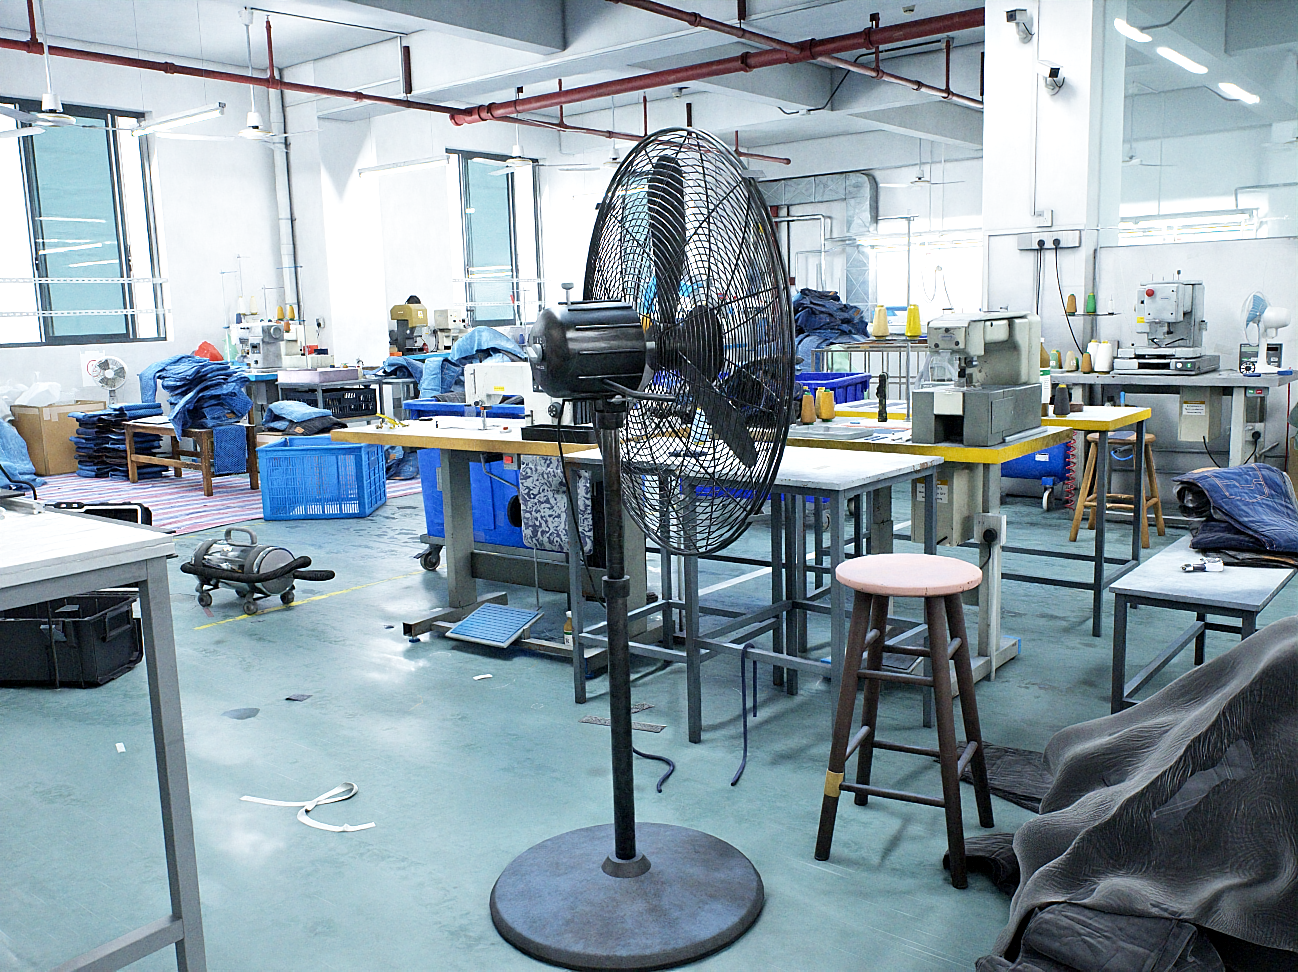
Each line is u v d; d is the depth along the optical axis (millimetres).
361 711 3355
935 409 3147
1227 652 2099
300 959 2066
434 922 2178
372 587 4886
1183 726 2024
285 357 9372
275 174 10675
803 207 16679
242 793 2799
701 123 12422
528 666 3732
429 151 12207
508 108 9747
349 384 8361
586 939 2040
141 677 3741
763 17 7297
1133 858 1893
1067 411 3845
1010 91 6369
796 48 7846
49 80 7155
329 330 10683
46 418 8776
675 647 3891
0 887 2366
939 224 15394
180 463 7757
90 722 3332
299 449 6503
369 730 3199
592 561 4028
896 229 15800
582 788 2767
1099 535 3809
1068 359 5950
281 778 2883
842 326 11520
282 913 2228
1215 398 5655
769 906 2199
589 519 3441
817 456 3070
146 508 3942
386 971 2020
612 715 2188
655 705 3330
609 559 2140
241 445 7645
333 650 3979
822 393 3947
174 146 9993
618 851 2229
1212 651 3670
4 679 3663
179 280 10119
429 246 12303
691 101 12464
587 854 2326
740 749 2980
